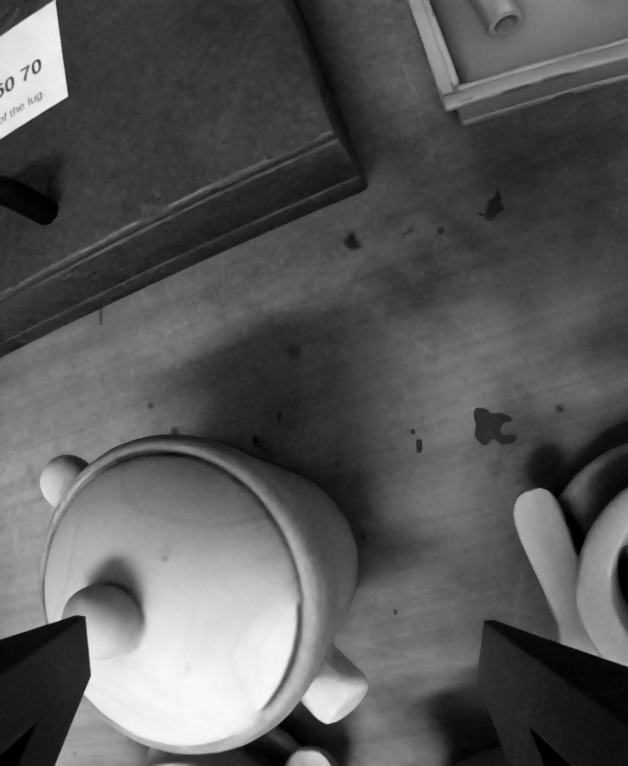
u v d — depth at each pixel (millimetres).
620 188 185
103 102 199
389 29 217
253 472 136
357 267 208
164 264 218
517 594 179
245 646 122
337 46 222
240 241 218
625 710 57
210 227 203
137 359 228
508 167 197
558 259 189
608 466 165
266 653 123
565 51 192
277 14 183
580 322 184
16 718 66
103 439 228
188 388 220
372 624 190
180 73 191
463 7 205
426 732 180
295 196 200
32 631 79
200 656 119
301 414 207
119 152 193
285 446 207
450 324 196
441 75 185
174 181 185
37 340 244
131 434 225
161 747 133
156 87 193
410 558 190
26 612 229
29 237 200
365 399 201
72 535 134
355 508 197
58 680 78
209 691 121
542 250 190
